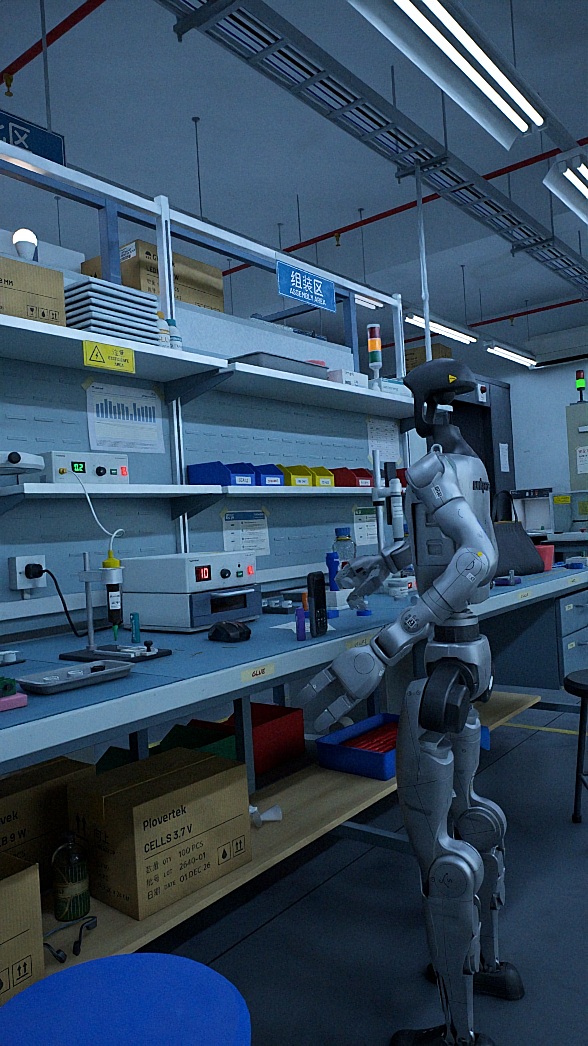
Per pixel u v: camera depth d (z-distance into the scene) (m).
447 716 1.305
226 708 4.149
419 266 5.371
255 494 2.203
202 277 2.567
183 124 4.001
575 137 4.393
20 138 2.549
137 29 3.230
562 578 2.490
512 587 2.252
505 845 2.220
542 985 1.552
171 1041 0.740
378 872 2.097
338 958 1.693
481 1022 1.450
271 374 2.083
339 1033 1.443
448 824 2.397
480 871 1.321
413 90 3.813
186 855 1.626
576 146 3.349
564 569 2.827
